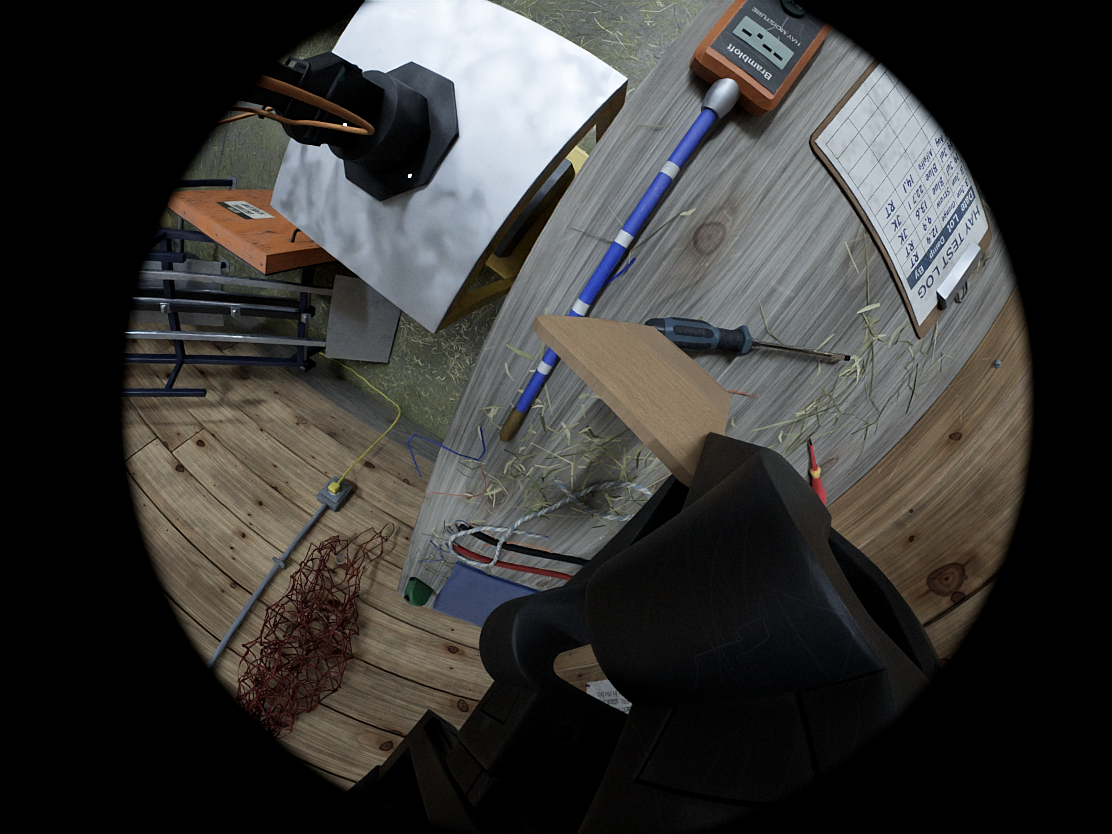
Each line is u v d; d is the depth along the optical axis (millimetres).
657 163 203
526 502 432
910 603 205
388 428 1336
